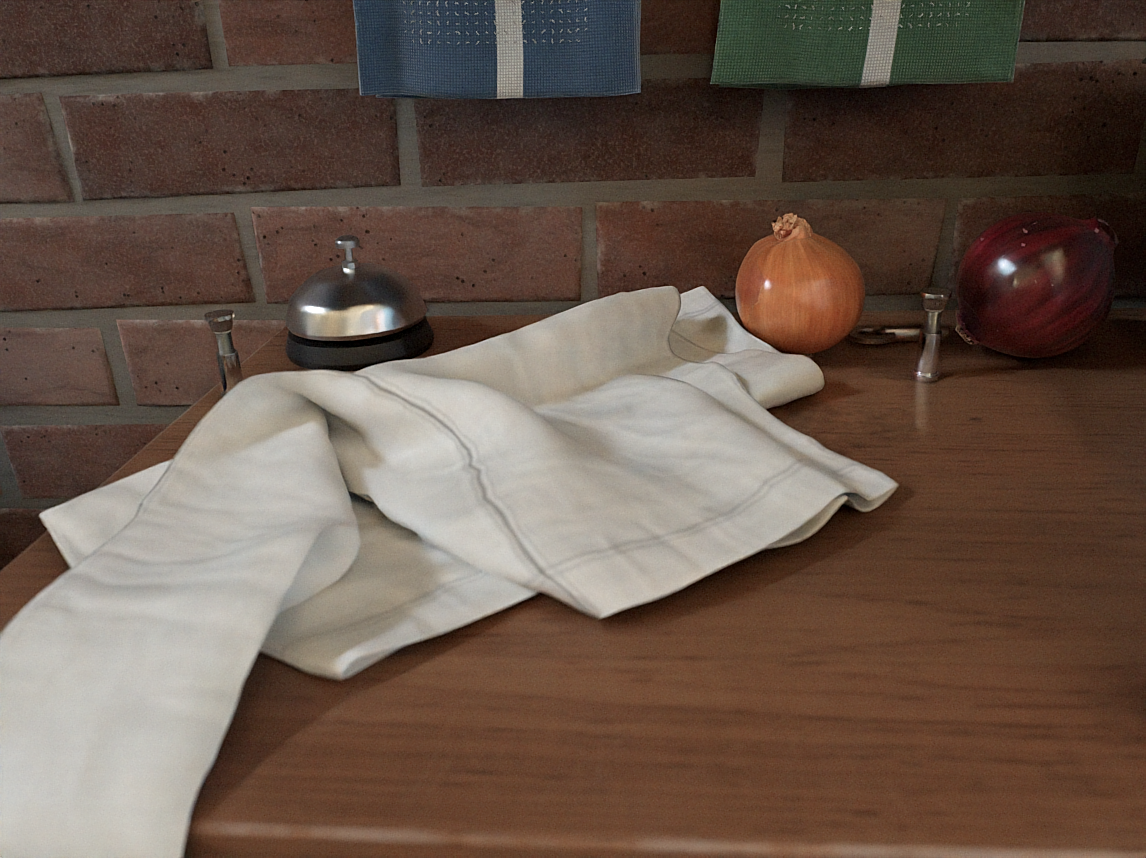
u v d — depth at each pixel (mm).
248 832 220
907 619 287
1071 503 350
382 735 248
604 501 327
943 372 480
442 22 473
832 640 279
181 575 288
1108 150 542
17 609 309
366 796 228
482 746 243
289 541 288
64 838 218
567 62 482
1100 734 238
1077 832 210
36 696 248
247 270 614
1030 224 461
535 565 298
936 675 262
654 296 488
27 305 634
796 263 472
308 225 596
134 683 246
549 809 222
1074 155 545
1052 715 245
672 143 559
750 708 252
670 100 549
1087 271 448
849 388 464
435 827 219
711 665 270
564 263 595
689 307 538
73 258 617
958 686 257
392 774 235
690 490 344
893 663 268
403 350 522
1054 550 320
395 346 519
